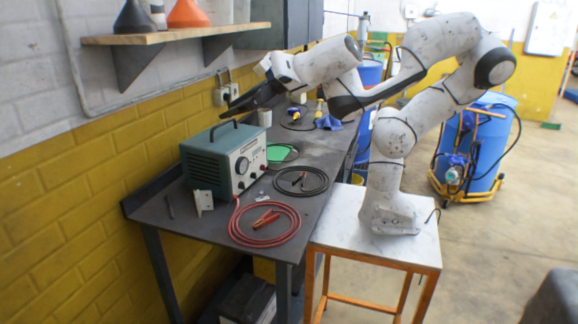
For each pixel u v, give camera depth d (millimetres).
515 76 4541
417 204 1173
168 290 1185
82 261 879
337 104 729
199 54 1289
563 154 3530
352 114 737
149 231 1040
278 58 665
